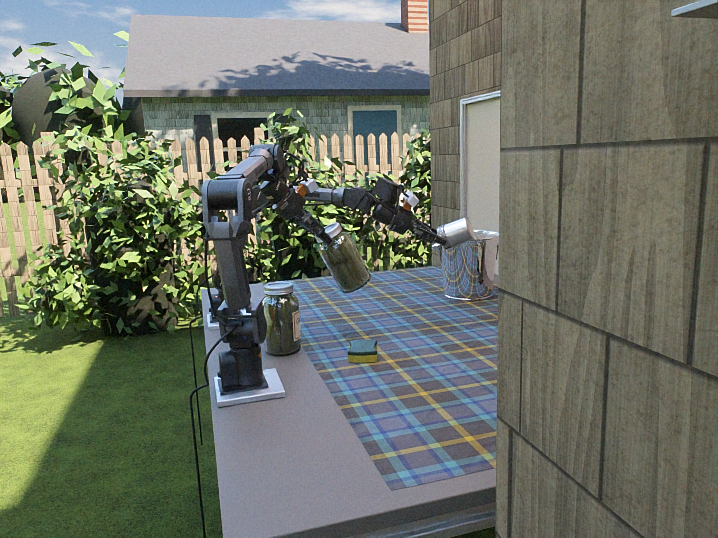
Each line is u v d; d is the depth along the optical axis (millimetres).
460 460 881
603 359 406
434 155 2945
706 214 313
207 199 1057
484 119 2205
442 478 834
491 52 2303
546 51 438
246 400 1119
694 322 327
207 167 5340
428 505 781
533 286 485
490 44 2305
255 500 798
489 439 942
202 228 4784
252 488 827
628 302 377
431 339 1466
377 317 1686
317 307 1826
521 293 505
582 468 441
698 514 336
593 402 421
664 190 339
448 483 822
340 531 746
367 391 1154
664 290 346
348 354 1318
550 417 478
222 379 1144
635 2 348
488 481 823
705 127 308
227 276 1086
